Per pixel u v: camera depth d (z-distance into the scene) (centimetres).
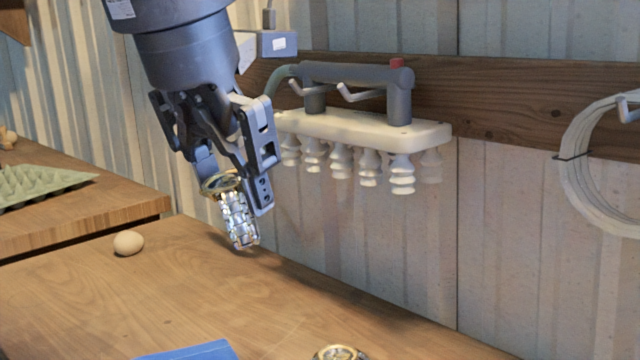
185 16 43.7
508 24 68.6
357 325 84.4
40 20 174.2
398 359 76.1
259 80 98.6
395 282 91.6
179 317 89.6
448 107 72.0
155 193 138.5
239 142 50.7
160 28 43.9
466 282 81.8
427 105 74.3
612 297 64.8
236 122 50.8
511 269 75.9
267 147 50.2
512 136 66.5
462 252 81.1
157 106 55.3
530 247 73.1
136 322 89.0
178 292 97.4
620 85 56.8
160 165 142.4
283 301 92.4
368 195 92.1
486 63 66.8
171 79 47.1
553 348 73.8
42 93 192.3
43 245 121.0
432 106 73.7
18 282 104.6
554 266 70.9
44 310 94.2
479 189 76.7
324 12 89.9
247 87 101.5
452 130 72.3
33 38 187.3
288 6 95.8
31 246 119.5
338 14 88.1
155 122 139.3
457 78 70.1
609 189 62.4
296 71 80.8
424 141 66.5
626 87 56.5
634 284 64.2
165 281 101.5
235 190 52.2
